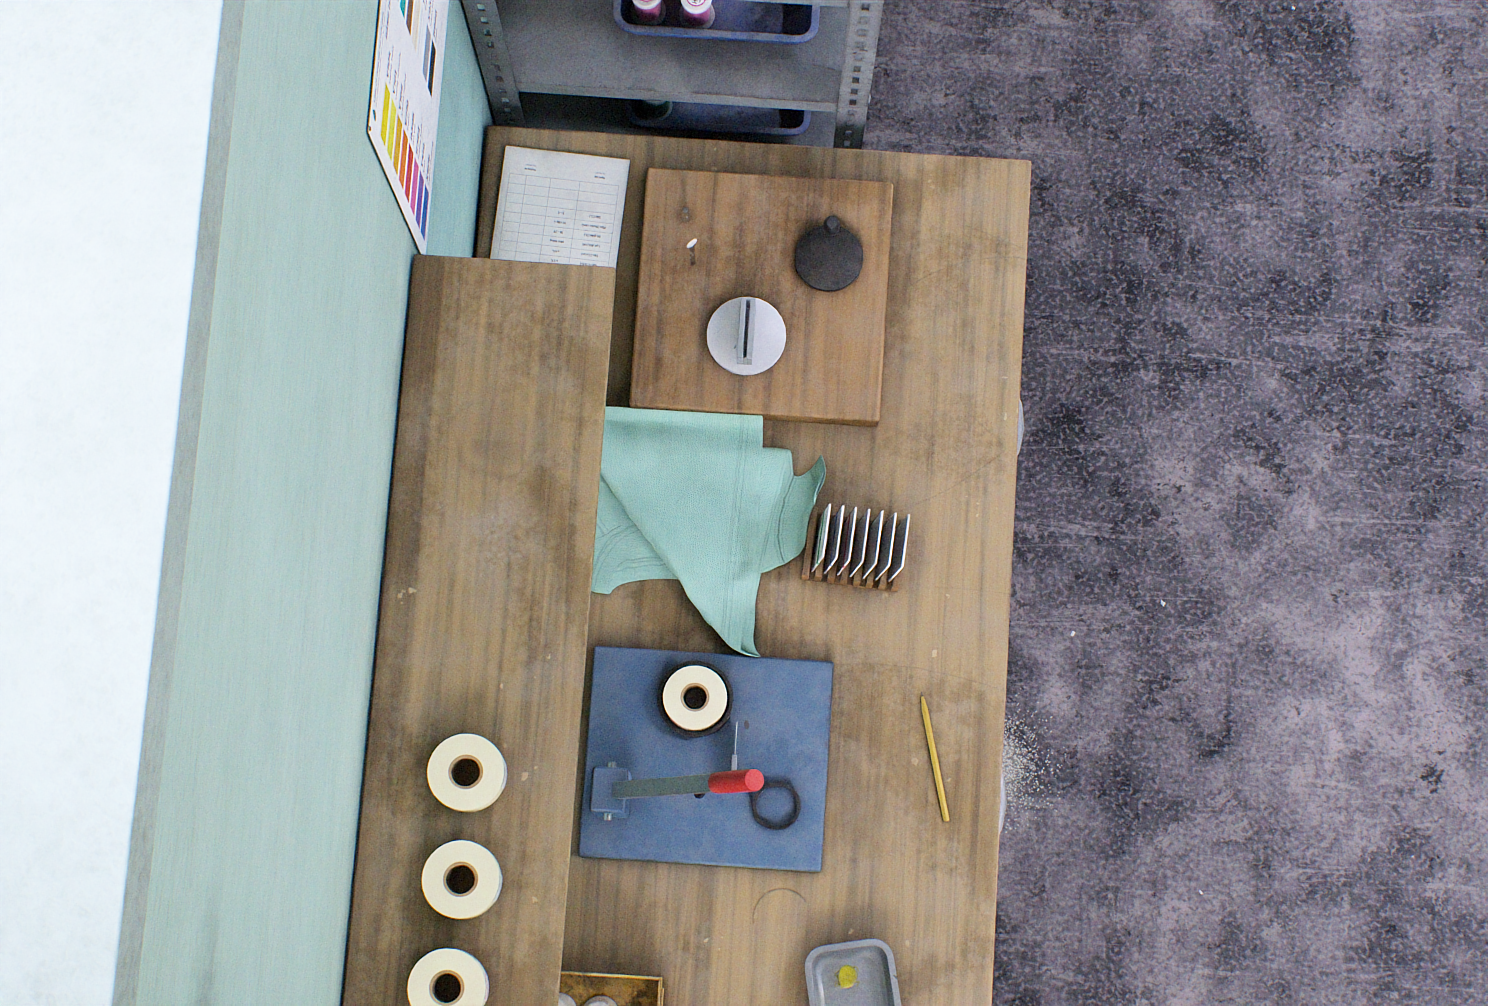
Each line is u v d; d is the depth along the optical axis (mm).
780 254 3066
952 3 4060
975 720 3002
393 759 2498
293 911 2168
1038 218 3998
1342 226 4001
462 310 2580
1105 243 3992
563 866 2481
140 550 1502
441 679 2513
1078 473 3925
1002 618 3025
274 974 2100
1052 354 3958
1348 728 3859
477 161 3094
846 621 3022
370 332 2368
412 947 2466
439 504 2544
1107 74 4042
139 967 1514
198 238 1538
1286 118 4032
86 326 1526
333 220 2137
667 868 2967
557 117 3433
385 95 2350
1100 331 3966
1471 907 3813
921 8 4058
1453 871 3822
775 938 2954
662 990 2906
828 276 3051
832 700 3005
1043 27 4055
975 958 2953
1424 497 3924
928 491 3051
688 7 3038
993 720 3003
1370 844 3828
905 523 2933
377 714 2506
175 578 1537
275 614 1996
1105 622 3883
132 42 1558
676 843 2958
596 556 3030
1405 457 3935
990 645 3019
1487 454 3937
